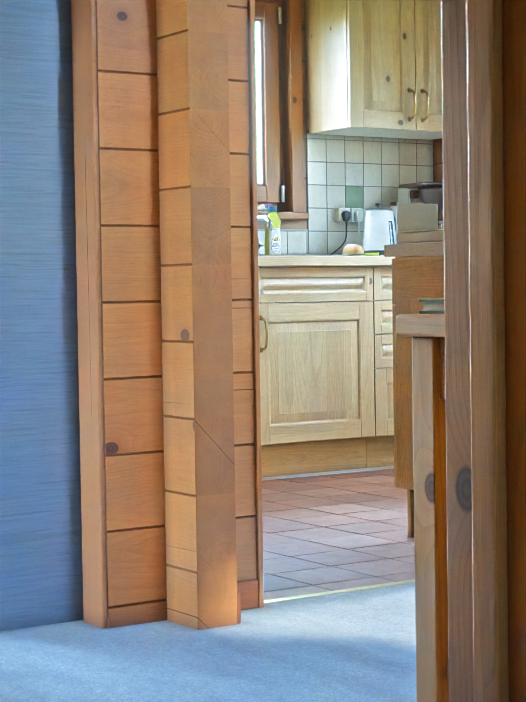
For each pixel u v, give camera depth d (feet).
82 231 12.057
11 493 11.993
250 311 12.630
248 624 12.077
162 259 12.151
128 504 12.073
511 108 3.553
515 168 3.549
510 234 3.569
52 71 12.098
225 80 11.917
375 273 21.900
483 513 3.622
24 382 12.030
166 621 12.234
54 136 12.119
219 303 11.933
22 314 12.009
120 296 11.995
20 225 11.983
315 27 23.249
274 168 23.358
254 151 12.577
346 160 23.914
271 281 20.994
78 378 12.276
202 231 11.838
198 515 11.875
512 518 3.595
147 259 12.114
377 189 24.242
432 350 4.635
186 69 11.761
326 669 10.607
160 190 12.162
